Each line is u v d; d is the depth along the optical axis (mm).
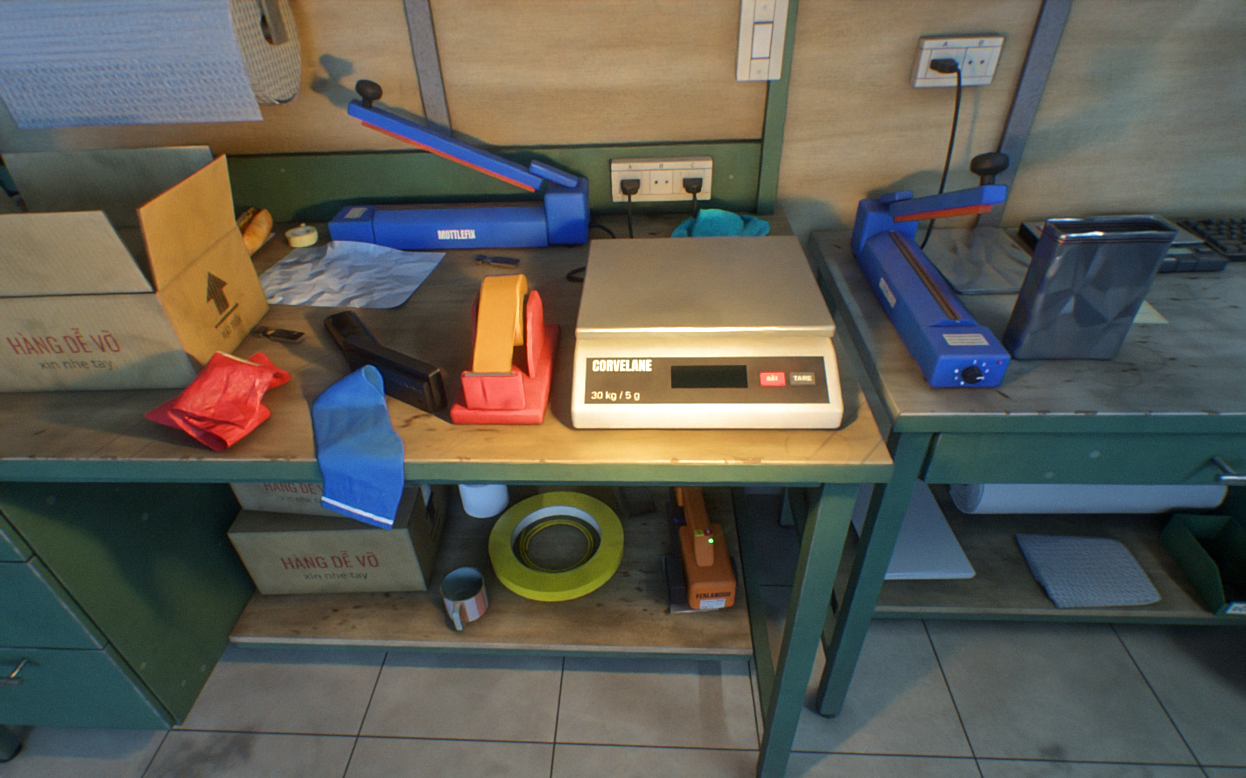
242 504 1379
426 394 811
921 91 1193
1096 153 1239
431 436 794
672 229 1254
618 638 1336
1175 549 1418
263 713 1427
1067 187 1279
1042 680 1407
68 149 1345
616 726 1370
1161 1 1092
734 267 895
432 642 1350
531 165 1150
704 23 1148
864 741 1323
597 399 767
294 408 852
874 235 1170
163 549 1200
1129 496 1441
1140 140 1221
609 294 850
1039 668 1428
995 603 1361
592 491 1672
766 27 1088
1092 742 1302
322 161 1290
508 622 1378
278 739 1381
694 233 1163
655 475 752
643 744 1338
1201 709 1343
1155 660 1431
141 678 1151
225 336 949
